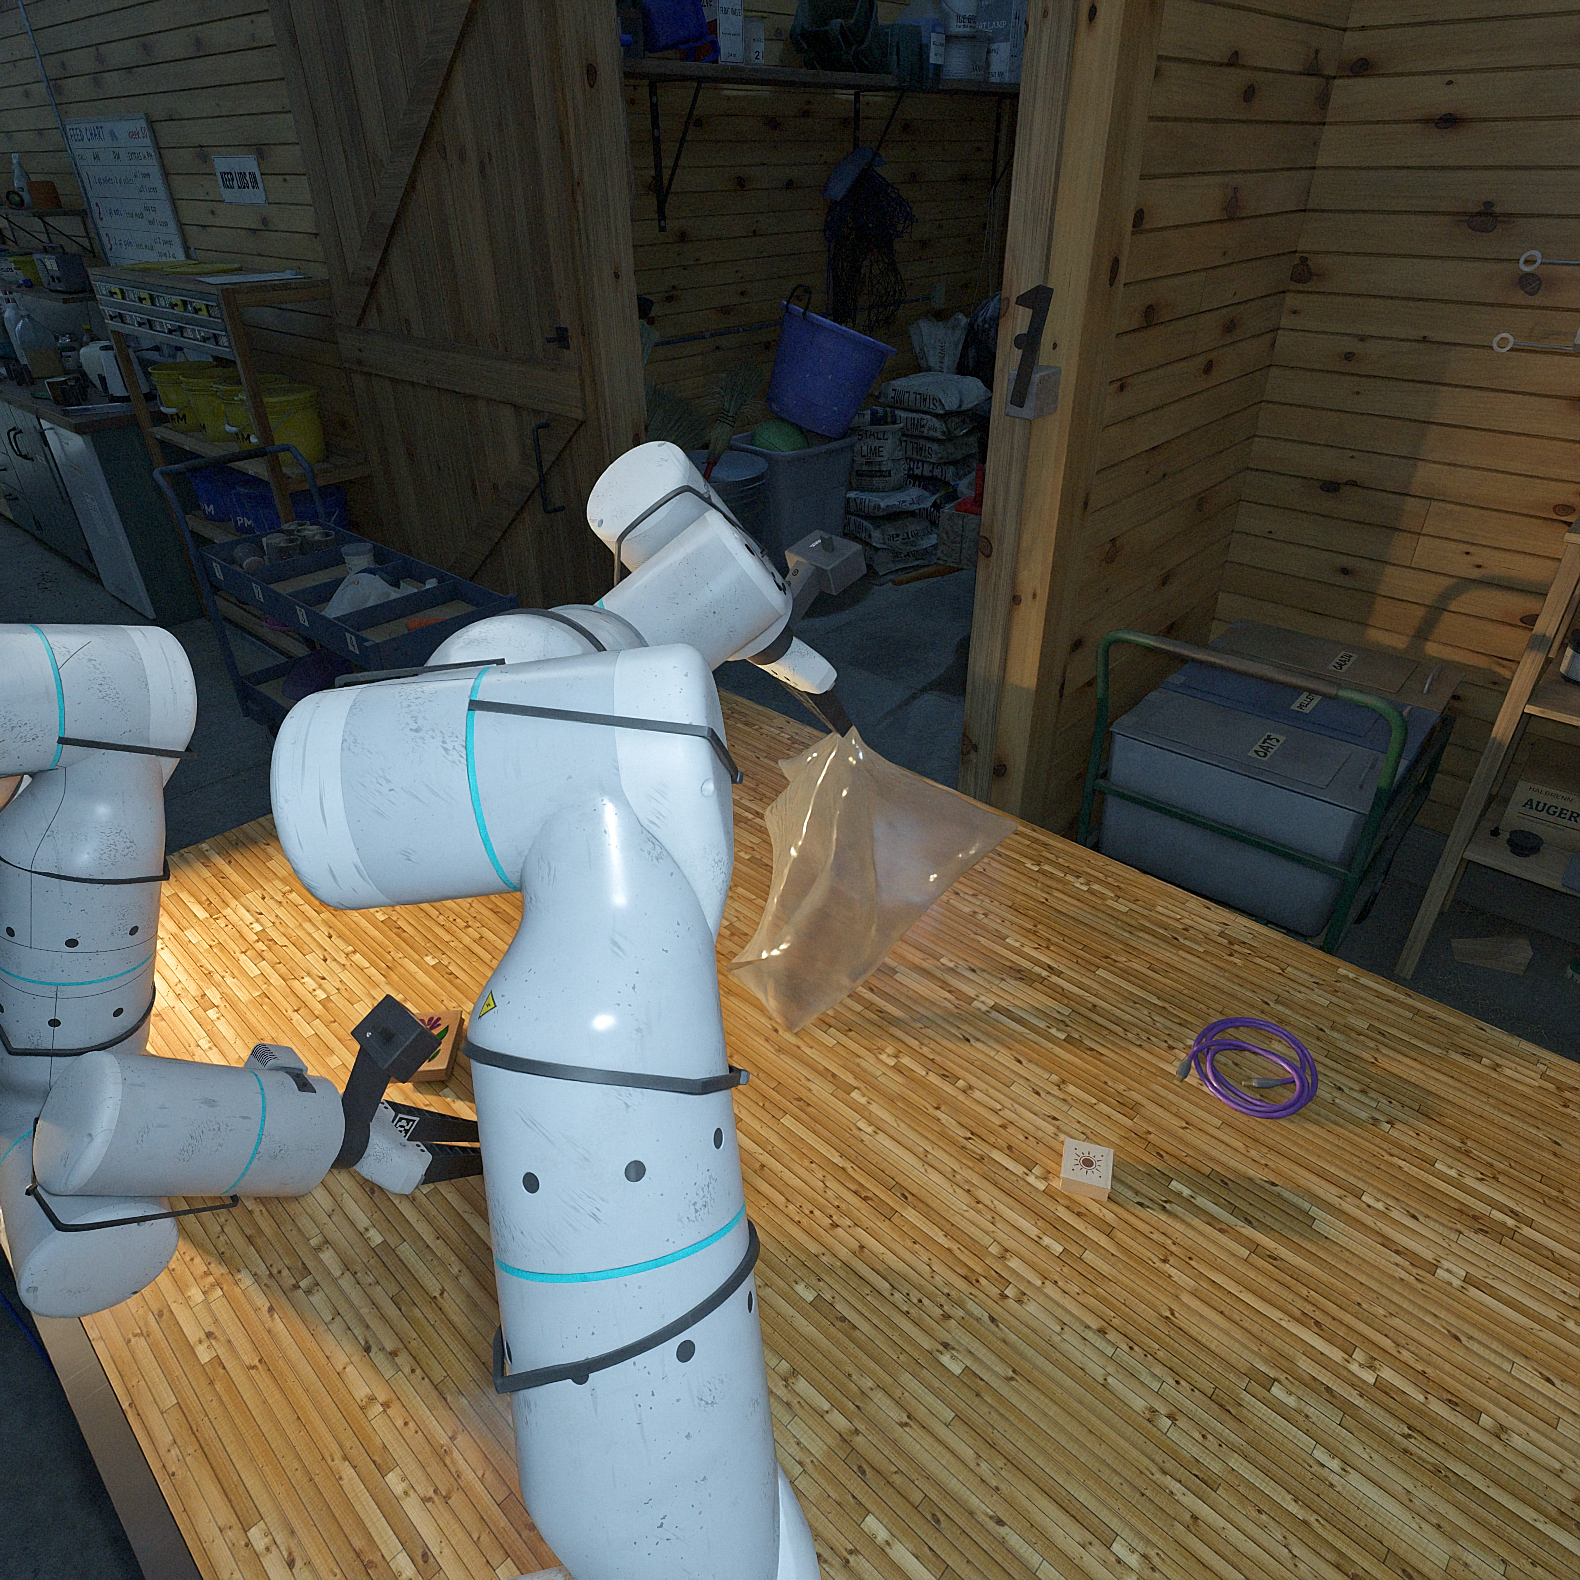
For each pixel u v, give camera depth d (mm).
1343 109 2271
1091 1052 1205
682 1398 376
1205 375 2296
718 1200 396
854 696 3906
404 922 1424
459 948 1376
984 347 5307
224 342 3309
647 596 769
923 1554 776
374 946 1381
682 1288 379
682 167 3984
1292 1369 890
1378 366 2422
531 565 3235
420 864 411
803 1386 882
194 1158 746
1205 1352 903
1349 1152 1081
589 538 2968
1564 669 2219
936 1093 1155
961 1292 953
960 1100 1146
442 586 2972
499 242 2705
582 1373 369
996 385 1955
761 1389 409
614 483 830
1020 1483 816
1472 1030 1228
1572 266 2121
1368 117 2247
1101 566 2236
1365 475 2533
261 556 3212
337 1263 986
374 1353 911
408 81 2690
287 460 3598
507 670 426
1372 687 2417
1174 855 2296
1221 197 2048
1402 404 2420
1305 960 1337
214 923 1427
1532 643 2080
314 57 2925
